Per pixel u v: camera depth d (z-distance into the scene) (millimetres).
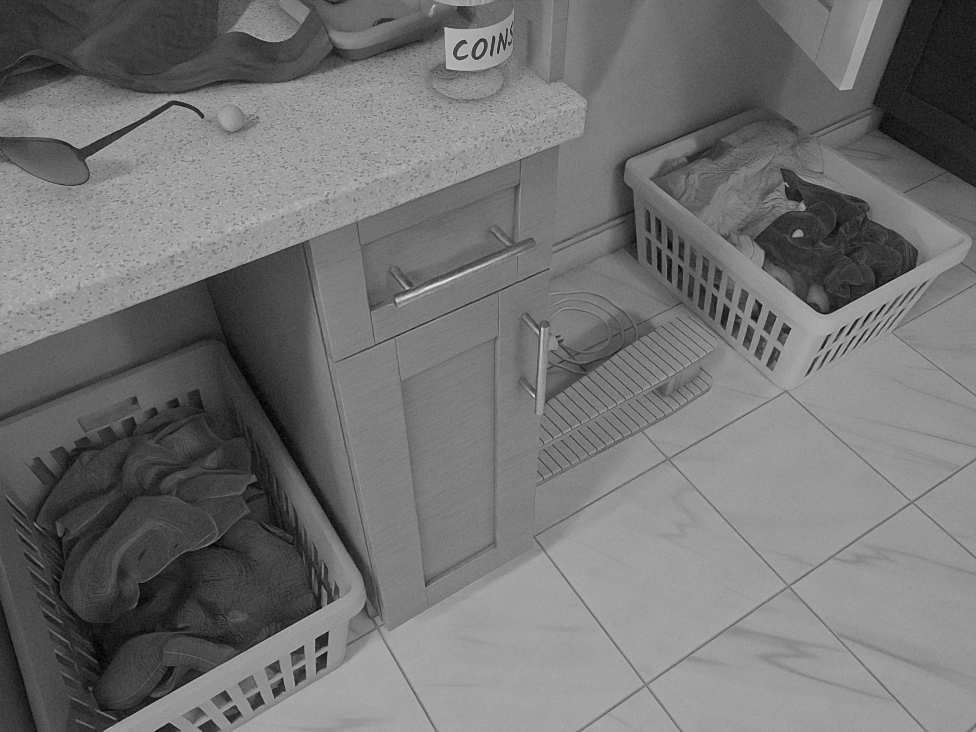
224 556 1248
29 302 590
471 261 861
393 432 961
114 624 1177
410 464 1036
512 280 905
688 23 1675
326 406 955
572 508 1540
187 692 1061
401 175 696
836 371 1761
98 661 1324
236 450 1429
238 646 1121
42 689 1071
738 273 1618
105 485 1365
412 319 856
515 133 736
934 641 1383
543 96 763
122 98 755
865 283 1614
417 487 1079
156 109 678
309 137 719
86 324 1360
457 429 1045
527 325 950
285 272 846
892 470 1600
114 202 659
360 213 698
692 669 1348
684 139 1853
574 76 1597
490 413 1063
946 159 2203
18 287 596
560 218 1838
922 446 1637
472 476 1137
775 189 1711
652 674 1342
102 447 1432
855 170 1788
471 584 1441
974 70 1986
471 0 690
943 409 1697
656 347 1639
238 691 1177
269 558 1250
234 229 643
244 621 1181
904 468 1603
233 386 1422
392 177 692
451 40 712
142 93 761
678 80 1765
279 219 657
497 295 907
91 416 1482
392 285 821
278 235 667
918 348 1805
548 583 1443
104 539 1247
